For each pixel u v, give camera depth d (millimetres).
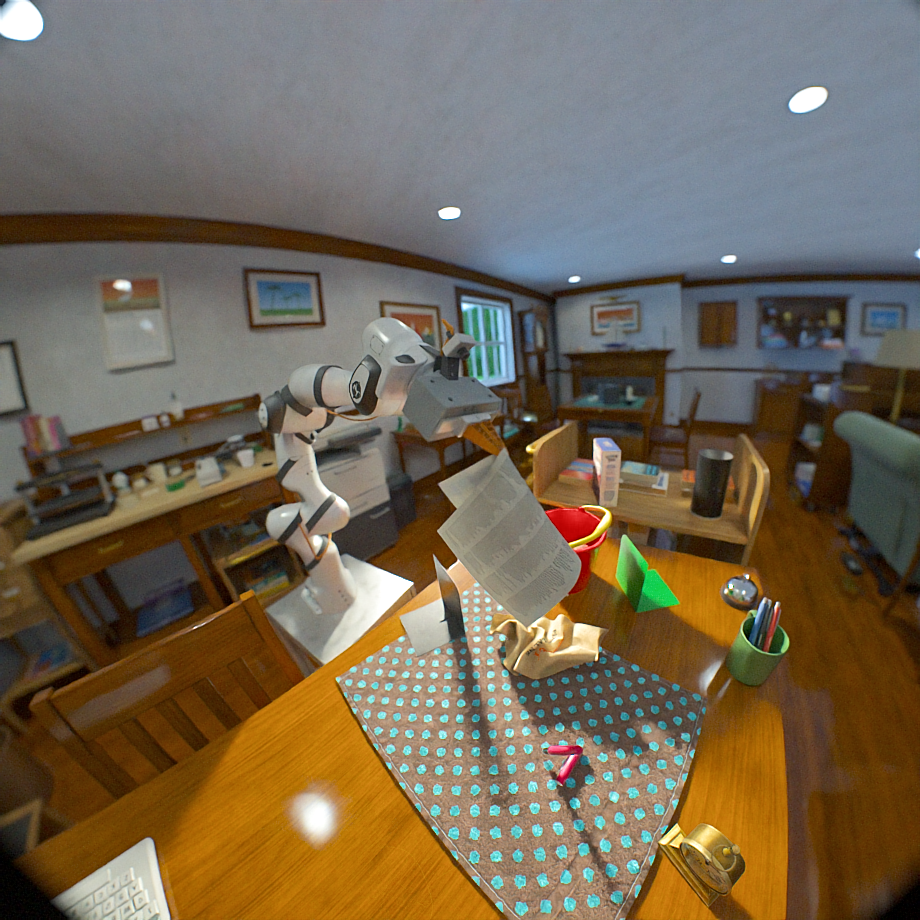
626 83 690
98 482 958
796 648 780
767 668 284
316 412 732
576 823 199
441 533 433
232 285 1445
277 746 290
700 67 549
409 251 2405
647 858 146
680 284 3501
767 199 1278
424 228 1978
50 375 755
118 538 758
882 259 1600
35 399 707
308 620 762
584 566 566
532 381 4378
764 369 3111
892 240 1222
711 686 327
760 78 510
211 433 1459
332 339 2062
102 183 621
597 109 844
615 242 2397
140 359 1094
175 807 166
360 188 1331
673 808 188
